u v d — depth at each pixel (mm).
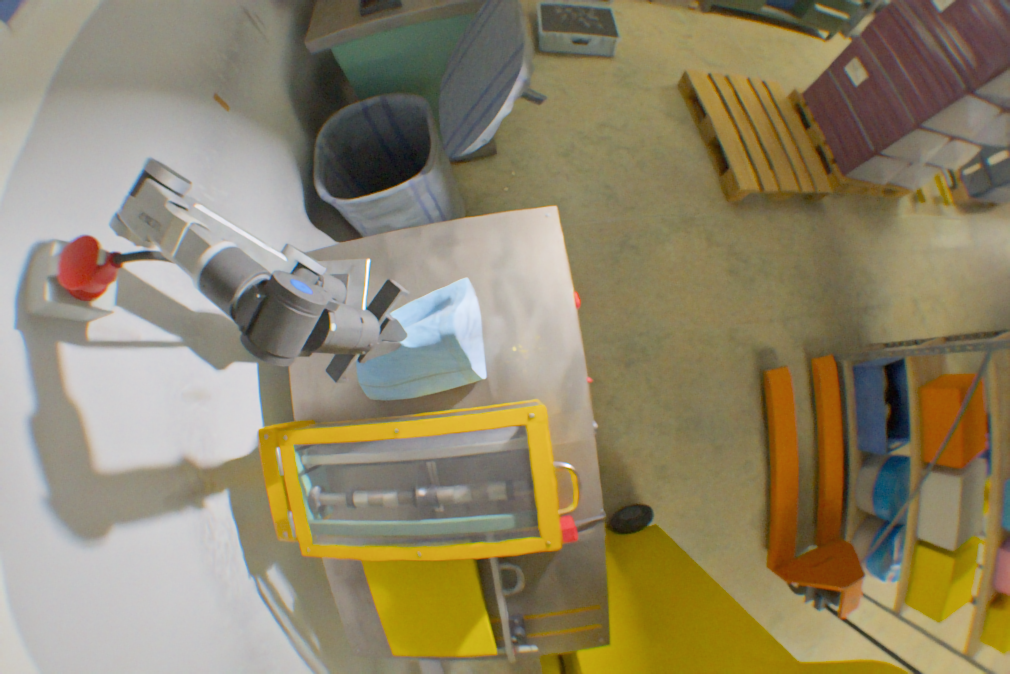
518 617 558
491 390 625
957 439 676
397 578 569
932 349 783
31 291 199
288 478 495
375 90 1088
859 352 1221
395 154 1319
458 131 805
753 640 476
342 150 1099
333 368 401
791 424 1306
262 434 508
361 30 741
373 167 1329
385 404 632
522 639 530
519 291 642
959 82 525
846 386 1304
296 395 644
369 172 1332
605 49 1623
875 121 1012
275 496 494
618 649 629
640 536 1152
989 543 448
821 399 1308
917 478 833
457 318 574
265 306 242
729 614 589
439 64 1020
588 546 580
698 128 1584
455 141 821
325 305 279
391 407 631
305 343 306
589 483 595
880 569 930
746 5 1544
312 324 273
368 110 1009
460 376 575
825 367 1323
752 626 515
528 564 583
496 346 633
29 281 202
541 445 481
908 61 698
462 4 715
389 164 1370
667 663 523
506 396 622
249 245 413
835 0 1241
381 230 1143
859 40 884
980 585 435
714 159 1541
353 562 599
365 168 1292
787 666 360
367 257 667
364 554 475
